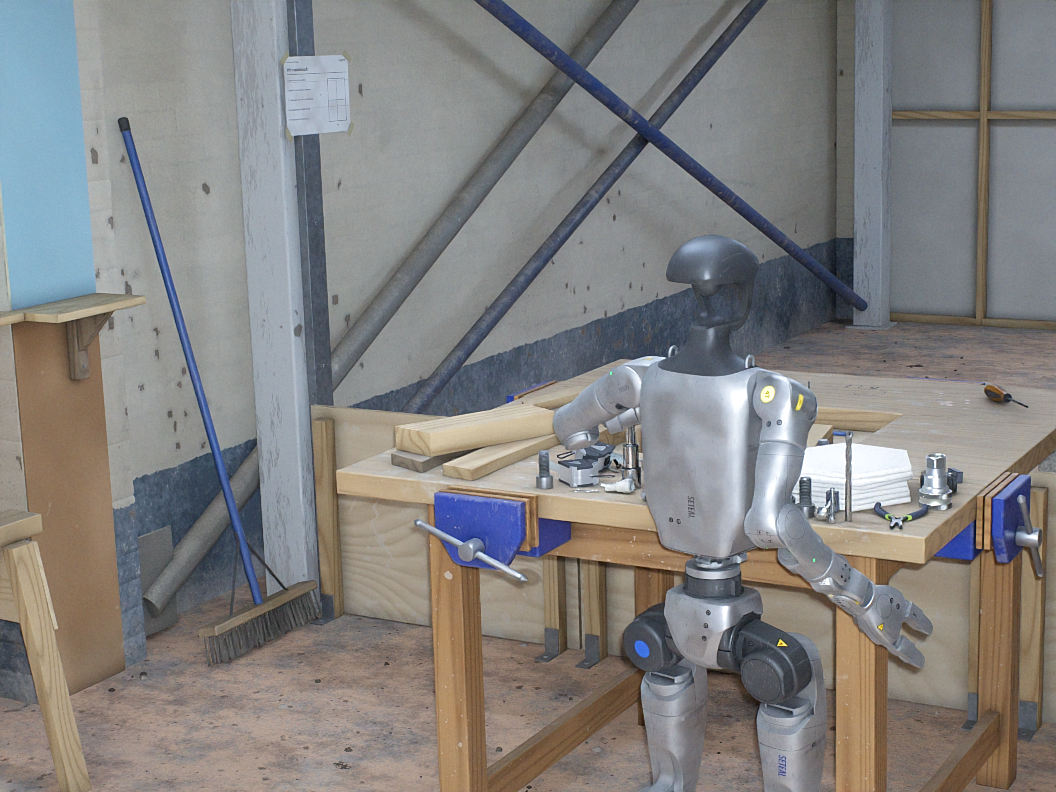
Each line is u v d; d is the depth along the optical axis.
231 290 5.442
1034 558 3.248
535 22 6.881
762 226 8.258
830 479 3.068
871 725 3.153
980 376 8.297
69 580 4.683
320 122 5.143
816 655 2.876
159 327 5.177
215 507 5.301
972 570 4.299
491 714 4.507
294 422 5.214
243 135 5.107
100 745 4.390
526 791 4.056
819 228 9.607
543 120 6.734
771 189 9.000
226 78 5.350
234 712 4.572
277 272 5.141
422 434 3.447
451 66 6.398
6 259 4.415
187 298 5.272
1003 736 3.966
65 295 4.592
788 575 3.197
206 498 5.414
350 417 5.144
